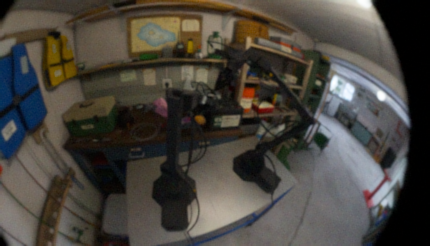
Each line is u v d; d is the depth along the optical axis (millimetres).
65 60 560
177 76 1161
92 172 1091
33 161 370
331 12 269
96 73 960
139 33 872
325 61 958
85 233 645
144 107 1138
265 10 840
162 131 886
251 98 1056
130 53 955
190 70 1149
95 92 1057
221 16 905
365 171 1037
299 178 1416
